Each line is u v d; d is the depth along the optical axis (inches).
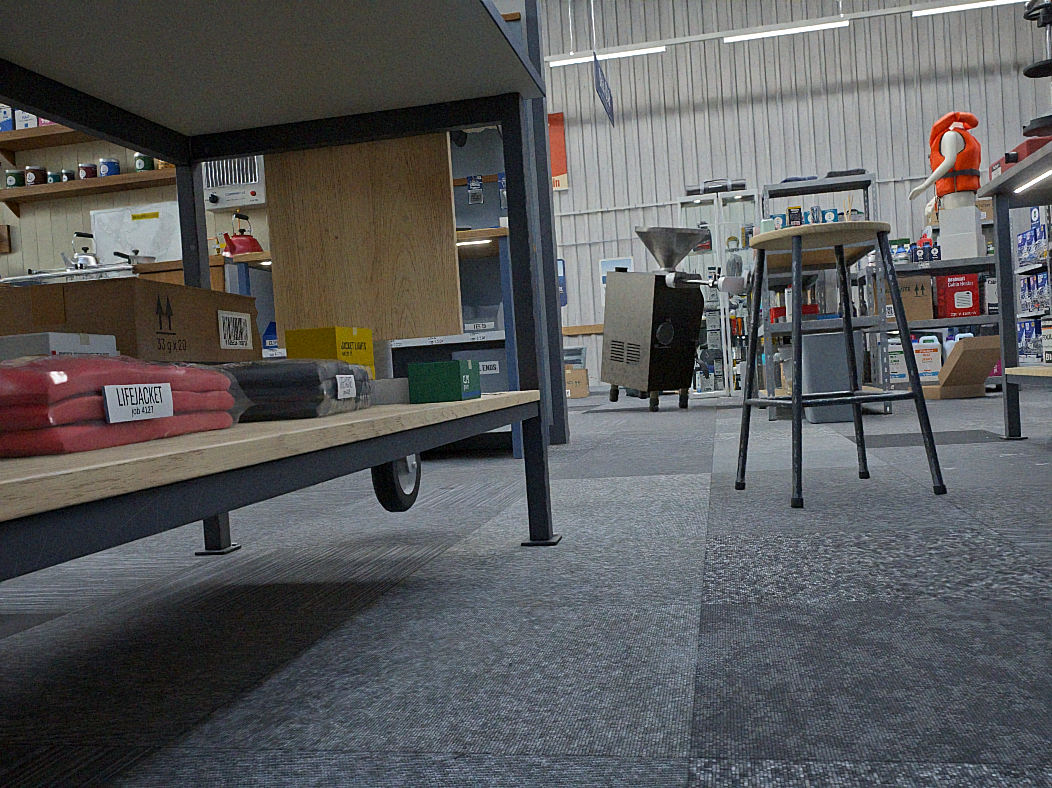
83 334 44.69
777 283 271.84
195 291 55.75
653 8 514.93
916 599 48.03
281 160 75.21
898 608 46.60
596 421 226.24
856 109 494.13
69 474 19.43
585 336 530.42
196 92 64.58
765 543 65.02
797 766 29.54
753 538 67.11
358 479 127.53
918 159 489.89
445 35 57.04
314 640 48.07
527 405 66.26
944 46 484.86
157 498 22.70
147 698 40.61
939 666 37.81
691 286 246.15
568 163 527.12
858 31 493.56
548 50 526.87
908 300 240.28
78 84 61.32
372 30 55.43
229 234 174.12
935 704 33.85
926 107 488.14
